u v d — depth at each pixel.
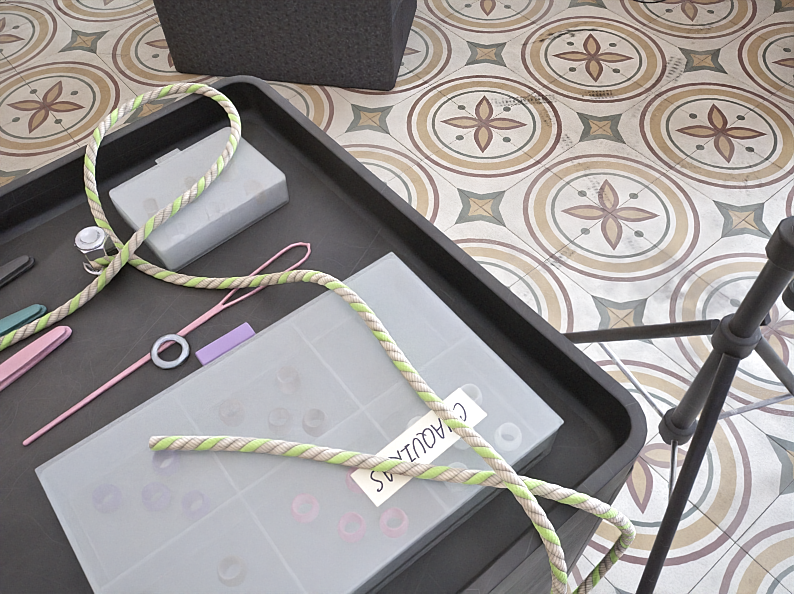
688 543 1.143
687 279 1.454
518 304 0.392
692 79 1.829
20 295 0.446
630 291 1.440
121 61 1.953
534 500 0.312
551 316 1.411
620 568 1.124
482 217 1.572
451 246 0.418
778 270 0.728
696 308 1.411
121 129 0.489
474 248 1.520
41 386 0.406
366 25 1.689
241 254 0.460
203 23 1.767
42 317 0.427
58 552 0.350
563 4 2.047
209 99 0.514
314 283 0.444
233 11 1.723
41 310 0.433
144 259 0.460
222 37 1.790
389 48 1.736
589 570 1.124
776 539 1.143
